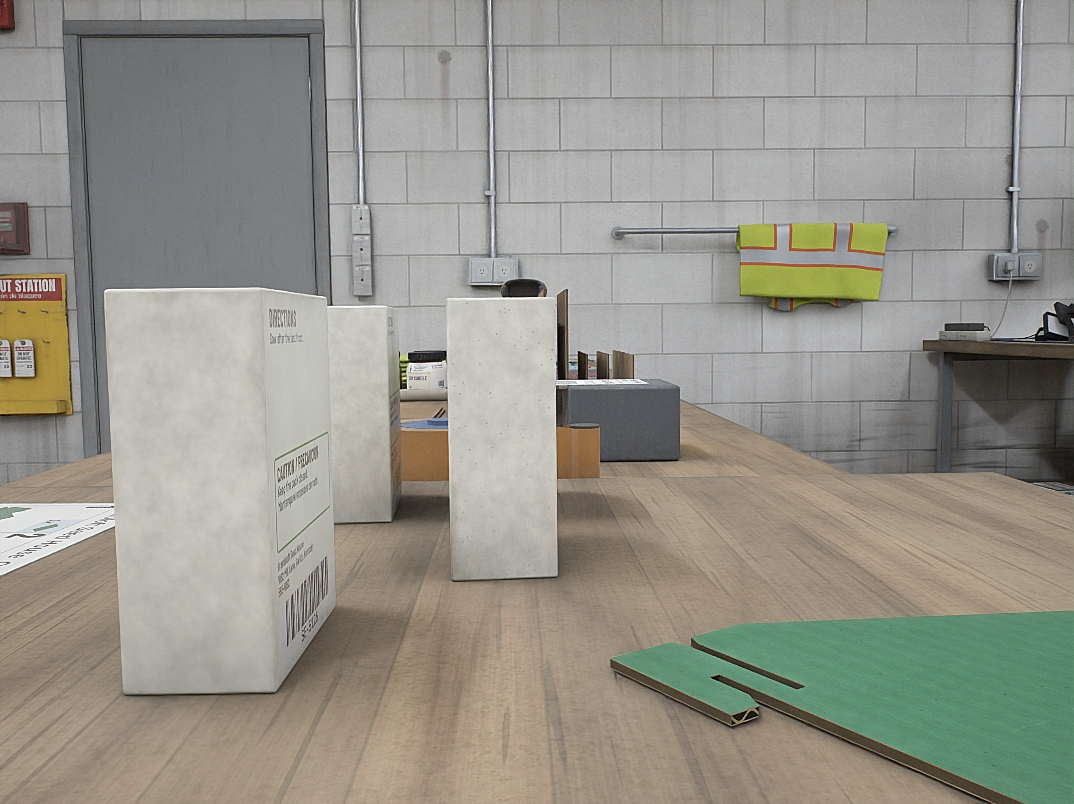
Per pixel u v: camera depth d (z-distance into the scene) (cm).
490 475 34.5
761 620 29.8
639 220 373.1
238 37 365.1
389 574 35.8
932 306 378.8
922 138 373.4
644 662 25.2
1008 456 384.6
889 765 19.9
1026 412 383.3
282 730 22.0
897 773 19.6
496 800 18.7
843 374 380.1
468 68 366.7
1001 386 382.2
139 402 23.5
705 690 23.2
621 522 44.8
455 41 365.7
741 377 379.2
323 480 30.0
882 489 52.8
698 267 375.2
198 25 361.8
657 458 91.6
